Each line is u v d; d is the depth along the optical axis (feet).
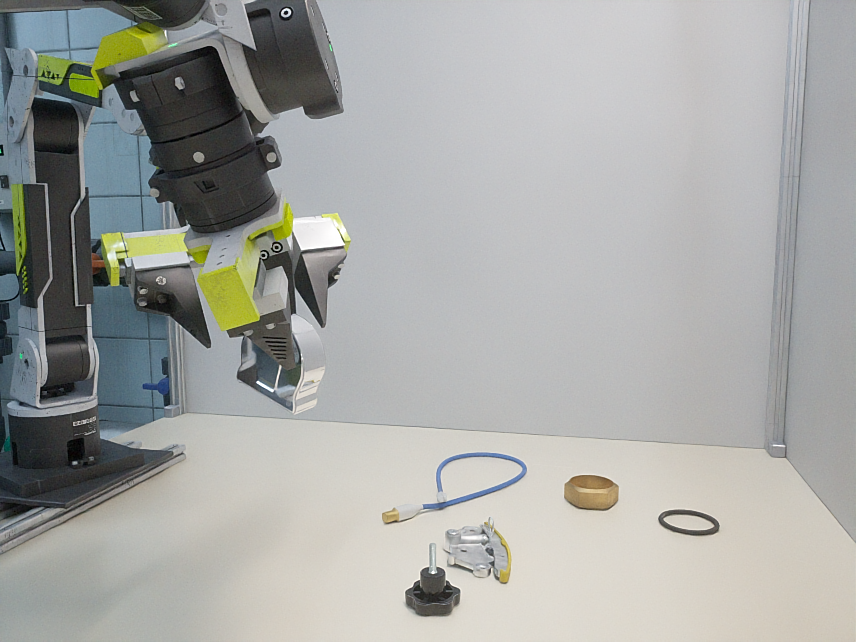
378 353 3.649
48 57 2.200
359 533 2.326
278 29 1.186
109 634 1.735
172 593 1.935
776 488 2.726
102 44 1.204
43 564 2.113
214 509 2.540
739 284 3.178
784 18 3.004
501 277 3.442
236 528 2.371
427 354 3.584
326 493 2.696
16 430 2.579
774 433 3.171
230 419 3.822
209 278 1.174
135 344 6.542
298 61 1.199
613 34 3.179
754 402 3.224
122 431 6.035
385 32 3.434
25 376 2.575
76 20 6.271
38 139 2.437
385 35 3.436
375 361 3.659
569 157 3.293
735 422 3.255
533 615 1.813
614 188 3.260
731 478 2.843
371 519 2.442
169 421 3.786
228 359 3.872
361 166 3.548
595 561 2.115
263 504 2.586
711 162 3.144
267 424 3.714
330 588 1.959
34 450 2.572
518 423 3.511
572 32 3.222
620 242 3.283
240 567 2.088
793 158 3.016
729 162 3.126
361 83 3.495
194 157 1.283
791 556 2.143
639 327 3.309
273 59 1.205
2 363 6.926
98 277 5.937
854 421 2.271
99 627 1.766
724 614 1.813
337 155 3.572
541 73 3.277
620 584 1.974
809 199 2.850
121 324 6.551
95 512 2.517
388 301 3.601
